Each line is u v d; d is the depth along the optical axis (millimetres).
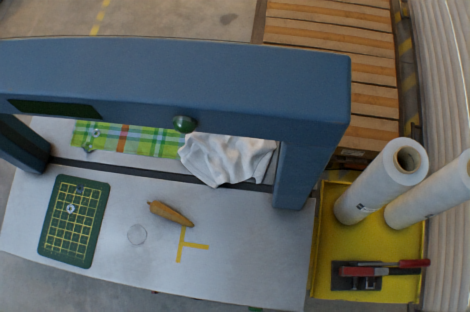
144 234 911
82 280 1645
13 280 1650
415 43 1921
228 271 869
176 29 2106
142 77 441
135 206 937
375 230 1122
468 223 1197
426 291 1463
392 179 663
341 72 429
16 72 461
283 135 467
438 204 782
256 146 942
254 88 427
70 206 941
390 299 1043
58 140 1015
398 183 660
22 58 469
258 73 434
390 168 668
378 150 1520
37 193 963
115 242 907
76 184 963
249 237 895
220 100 424
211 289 857
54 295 1621
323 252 1110
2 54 476
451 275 1260
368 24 1748
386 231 1118
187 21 2122
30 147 899
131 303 1600
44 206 949
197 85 433
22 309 1596
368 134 1547
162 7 2175
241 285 856
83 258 893
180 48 453
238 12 2124
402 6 2097
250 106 419
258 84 429
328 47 1709
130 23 2148
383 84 1627
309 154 518
